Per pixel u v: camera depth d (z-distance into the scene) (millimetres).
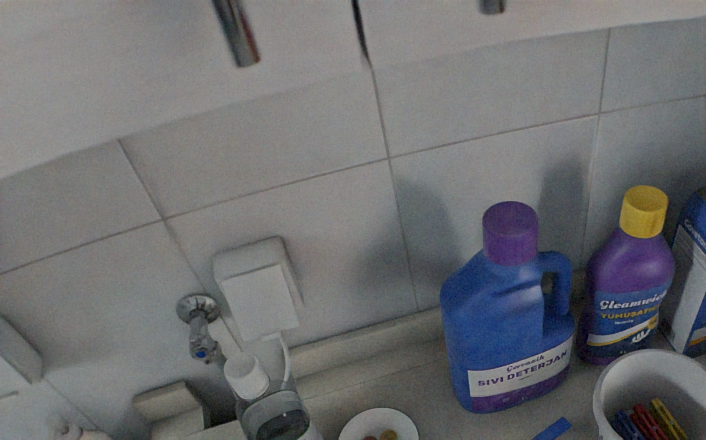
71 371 704
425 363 853
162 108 228
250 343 779
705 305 738
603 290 708
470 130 623
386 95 559
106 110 220
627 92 641
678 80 646
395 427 788
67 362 690
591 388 825
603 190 758
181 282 659
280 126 548
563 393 822
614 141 695
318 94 534
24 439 768
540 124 644
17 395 633
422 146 621
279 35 221
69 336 659
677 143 727
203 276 663
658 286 713
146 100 223
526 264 614
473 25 244
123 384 756
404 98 567
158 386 783
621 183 757
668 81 644
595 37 573
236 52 185
